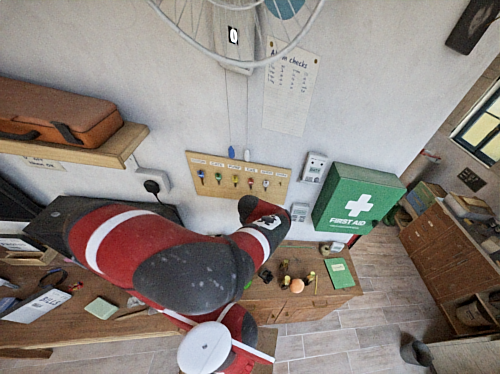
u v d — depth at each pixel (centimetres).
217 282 21.1
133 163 62.2
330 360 158.5
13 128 36.7
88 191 69.3
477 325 202.8
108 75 44.3
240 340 51.6
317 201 88.3
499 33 47.4
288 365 147.7
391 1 40.6
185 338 28.5
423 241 247.7
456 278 206.3
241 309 55.9
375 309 202.3
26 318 69.3
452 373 160.1
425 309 222.0
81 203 67.5
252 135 60.3
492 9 41.7
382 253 262.2
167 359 129.4
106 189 69.6
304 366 150.3
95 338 73.7
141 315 82.4
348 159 72.7
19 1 34.6
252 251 29.0
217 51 40.4
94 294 82.3
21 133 37.6
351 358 164.2
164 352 131.3
